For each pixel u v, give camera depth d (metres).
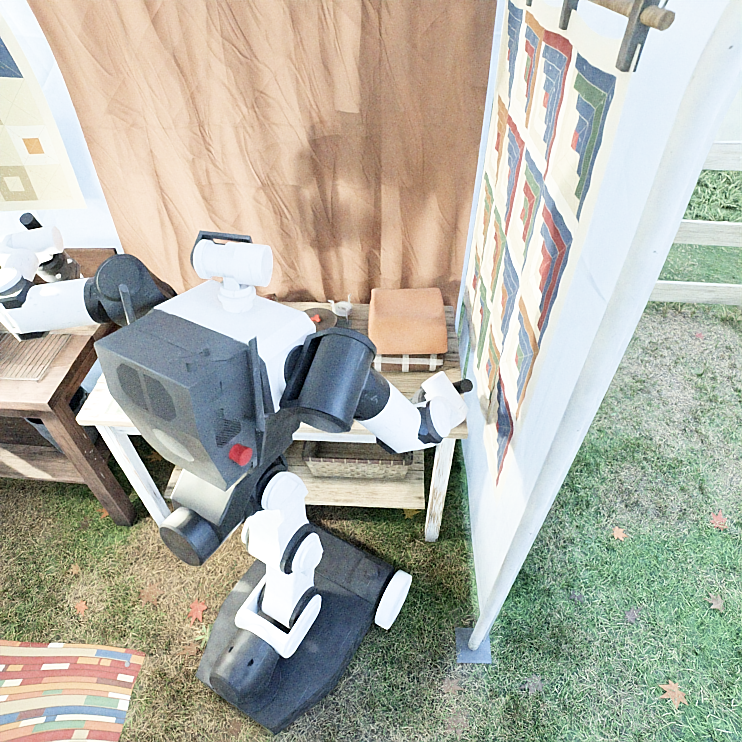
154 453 2.339
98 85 1.455
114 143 1.586
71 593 1.844
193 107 1.516
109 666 1.659
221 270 0.783
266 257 0.788
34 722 1.553
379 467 1.922
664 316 3.051
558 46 0.812
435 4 1.291
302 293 2.003
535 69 0.960
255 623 1.462
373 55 1.388
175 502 0.967
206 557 0.937
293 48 1.372
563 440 0.870
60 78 1.530
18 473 1.974
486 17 1.303
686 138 0.505
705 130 0.497
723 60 0.455
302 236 1.814
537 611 1.784
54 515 2.096
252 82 1.454
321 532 1.835
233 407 0.771
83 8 1.327
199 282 1.987
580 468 2.237
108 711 1.560
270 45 1.385
